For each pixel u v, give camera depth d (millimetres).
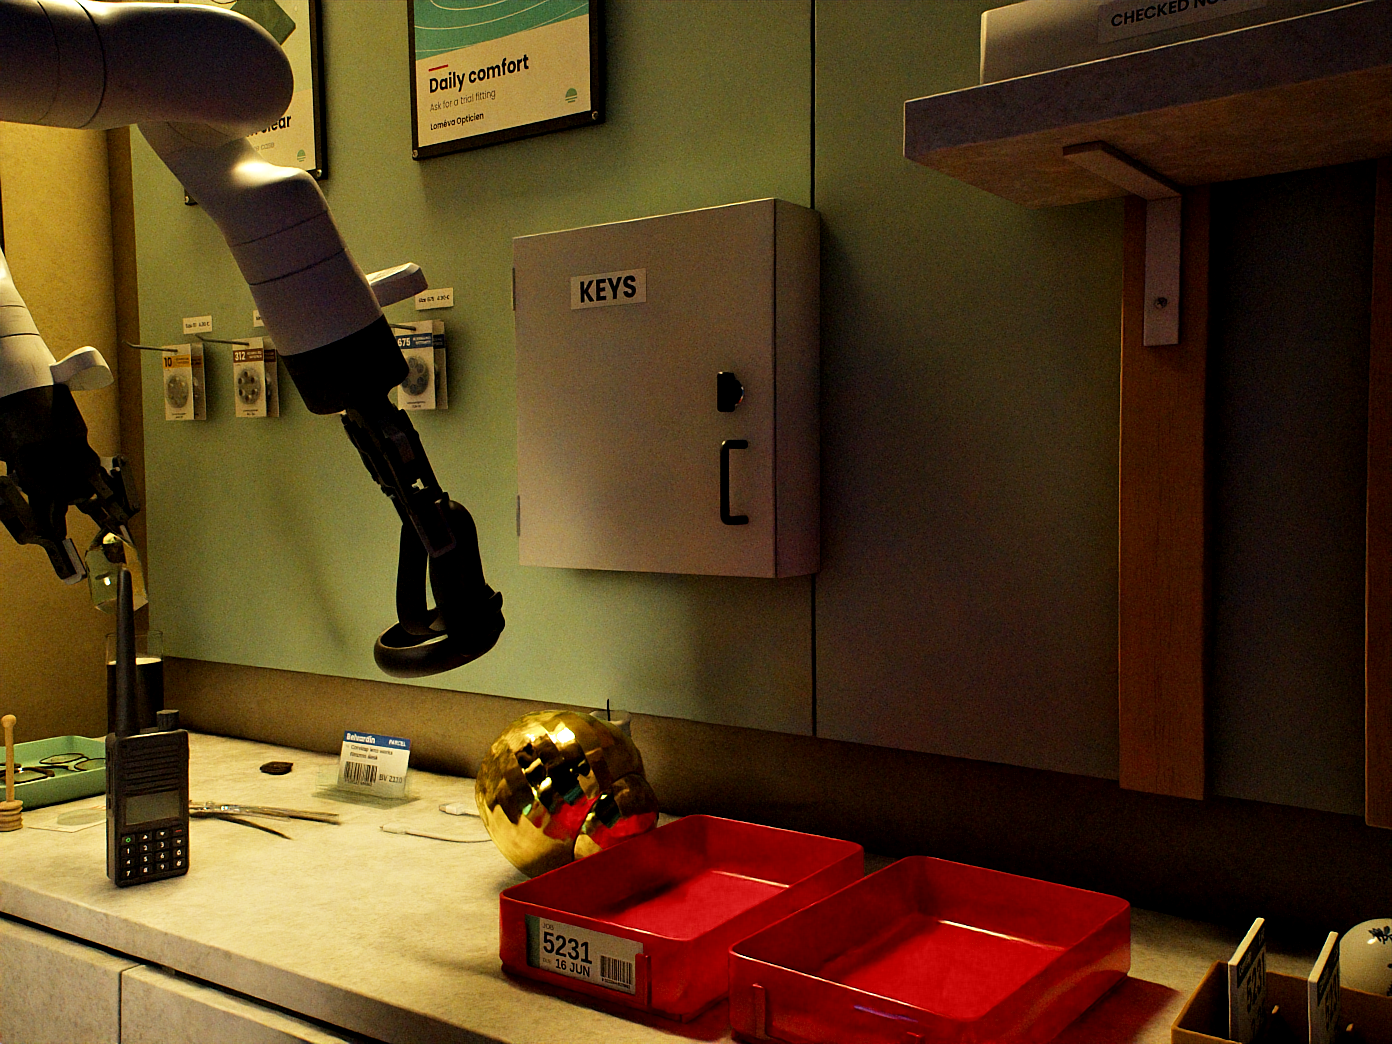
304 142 1524
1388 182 862
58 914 1077
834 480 1137
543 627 1351
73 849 1210
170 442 1724
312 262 844
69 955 1035
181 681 1771
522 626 1368
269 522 1611
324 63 1509
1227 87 712
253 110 797
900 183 1088
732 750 1242
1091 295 999
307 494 1566
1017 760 1050
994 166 853
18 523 1146
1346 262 899
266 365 1578
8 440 1149
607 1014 820
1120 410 966
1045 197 953
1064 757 1027
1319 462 913
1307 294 913
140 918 1018
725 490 1071
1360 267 894
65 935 1594
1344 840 936
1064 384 1014
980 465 1057
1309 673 923
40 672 1749
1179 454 943
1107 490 998
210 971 959
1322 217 907
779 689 1181
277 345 872
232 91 785
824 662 1151
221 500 1666
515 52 1325
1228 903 984
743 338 1093
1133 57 740
